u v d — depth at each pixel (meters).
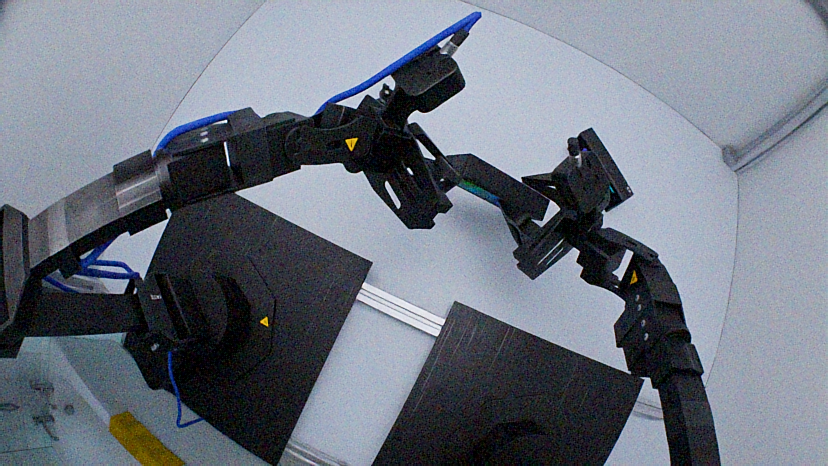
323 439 0.503
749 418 0.305
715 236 0.580
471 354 0.503
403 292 0.561
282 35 0.690
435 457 0.465
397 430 0.476
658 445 0.479
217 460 0.939
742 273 0.520
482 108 0.637
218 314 0.435
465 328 0.512
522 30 0.691
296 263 0.534
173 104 0.634
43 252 0.127
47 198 0.356
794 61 0.230
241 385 0.488
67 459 0.594
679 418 0.157
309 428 0.507
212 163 0.214
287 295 0.523
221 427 0.468
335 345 0.541
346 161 0.292
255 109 0.641
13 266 0.102
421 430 0.476
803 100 0.271
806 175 0.307
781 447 0.166
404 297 0.559
